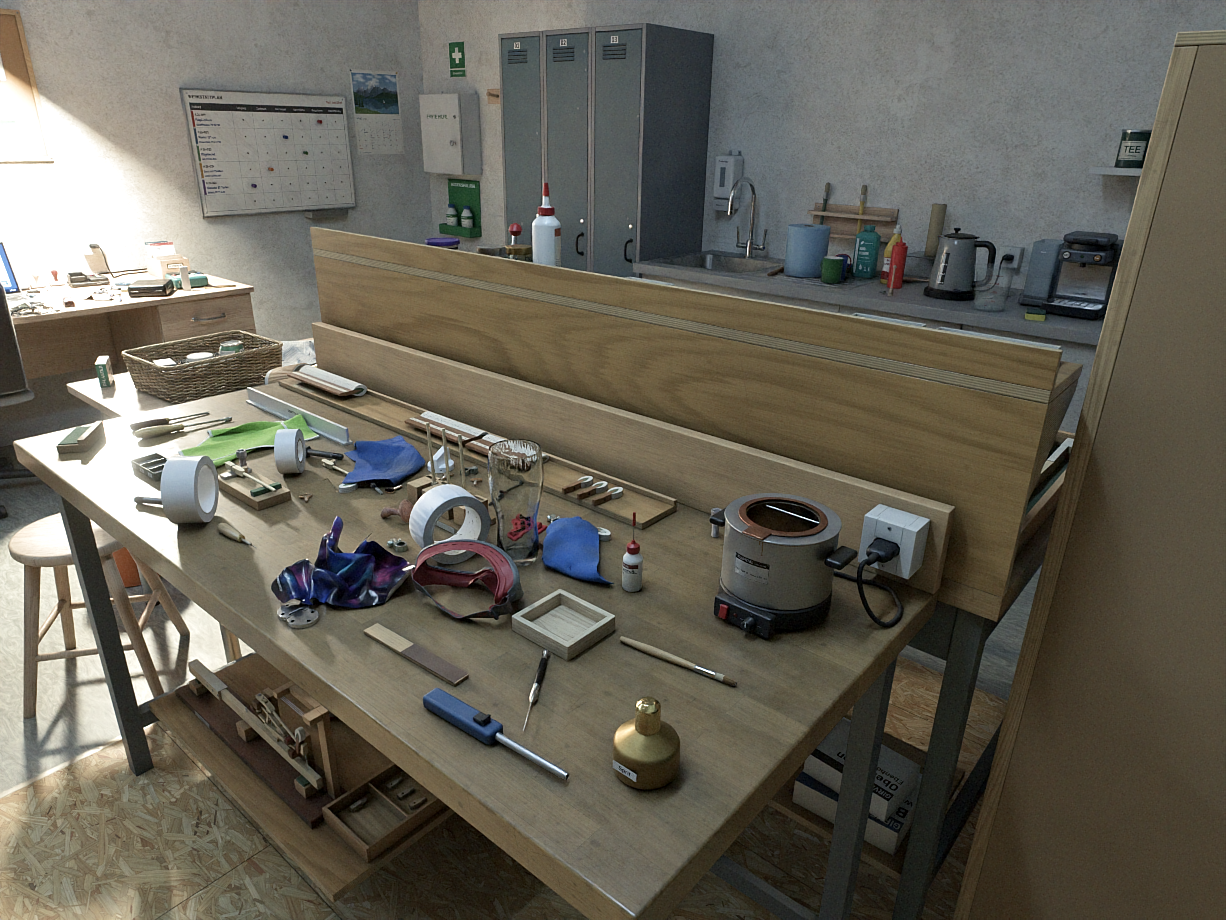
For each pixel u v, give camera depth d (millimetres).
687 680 953
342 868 1486
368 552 1166
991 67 2996
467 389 1697
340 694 921
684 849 730
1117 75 2760
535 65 3746
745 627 1027
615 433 1454
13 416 3808
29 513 3176
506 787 794
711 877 1694
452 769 814
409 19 4818
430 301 1759
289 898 1629
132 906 1605
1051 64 2873
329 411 1809
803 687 945
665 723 823
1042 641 1210
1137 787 1180
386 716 885
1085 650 1173
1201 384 992
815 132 3493
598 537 1244
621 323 1424
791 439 1266
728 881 1539
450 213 5063
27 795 1861
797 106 3512
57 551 2007
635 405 1458
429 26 4826
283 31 4286
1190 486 1030
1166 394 1019
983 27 2976
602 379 1492
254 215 4421
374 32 4673
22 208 3627
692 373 1354
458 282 1680
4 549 2910
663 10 3798
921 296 2957
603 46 3475
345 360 1978
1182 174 947
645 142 3499
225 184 4239
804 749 882
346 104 4627
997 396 1046
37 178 3640
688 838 741
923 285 3172
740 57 3618
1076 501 1124
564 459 1519
